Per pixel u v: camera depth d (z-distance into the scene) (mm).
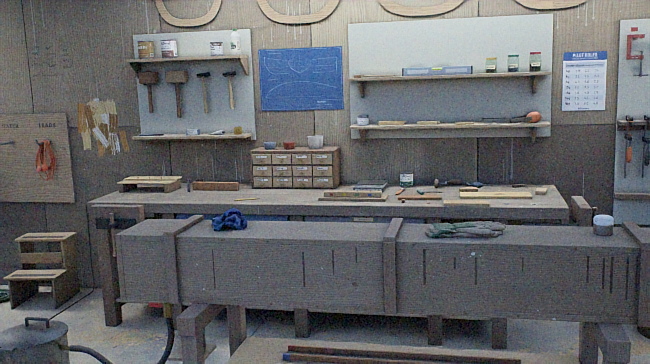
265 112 4654
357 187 4263
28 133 5082
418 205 3810
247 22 4568
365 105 4466
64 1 4844
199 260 2354
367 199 3965
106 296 4414
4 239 5328
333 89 4513
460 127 4186
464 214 3746
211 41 4627
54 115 5005
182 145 4839
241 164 4763
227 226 2444
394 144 4490
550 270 2086
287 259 2278
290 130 4637
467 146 4385
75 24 4857
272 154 4445
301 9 4469
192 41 4658
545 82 4186
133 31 4766
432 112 4375
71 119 5002
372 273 2219
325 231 2346
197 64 4680
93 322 4535
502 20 4178
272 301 2320
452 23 4248
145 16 4725
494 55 4225
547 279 2093
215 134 4620
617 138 4150
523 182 4346
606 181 4230
